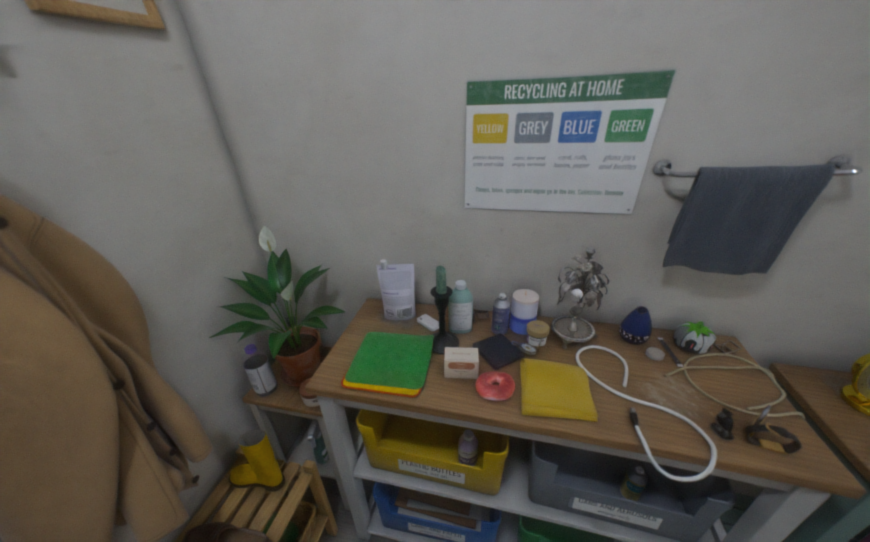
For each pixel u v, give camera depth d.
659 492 1.011
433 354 0.968
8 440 0.573
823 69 0.688
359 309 1.168
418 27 0.787
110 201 0.770
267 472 1.026
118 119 0.774
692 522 0.862
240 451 1.164
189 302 0.970
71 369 0.569
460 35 0.776
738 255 0.800
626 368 0.888
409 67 0.830
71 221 0.711
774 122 0.738
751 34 0.681
